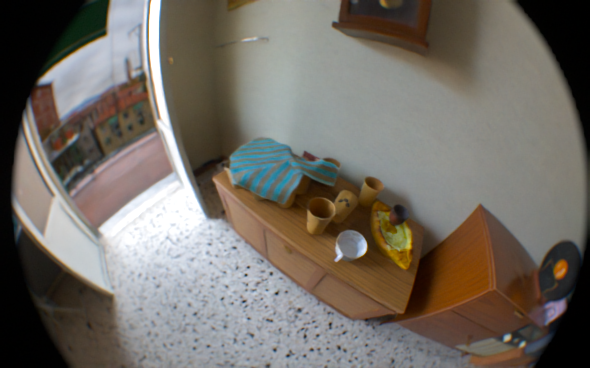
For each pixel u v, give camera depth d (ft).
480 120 1.001
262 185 1.806
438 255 1.930
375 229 1.866
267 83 2.598
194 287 2.480
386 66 1.425
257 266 3.053
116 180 3.962
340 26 1.084
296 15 1.502
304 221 1.981
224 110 3.837
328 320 2.430
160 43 1.008
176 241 3.065
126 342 1.039
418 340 1.967
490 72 0.592
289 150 2.353
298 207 2.124
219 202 4.057
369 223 2.056
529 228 0.743
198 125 3.834
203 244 3.172
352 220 2.068
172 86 2.581
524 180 0.736
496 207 1.209
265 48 2.145
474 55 0.625
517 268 0.618
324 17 1.365
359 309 1.873
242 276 2.855
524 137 0.573
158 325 1.686
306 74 2.103
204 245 3.160
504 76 0.463
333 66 1.809
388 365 1.684
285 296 2.701
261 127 3.354
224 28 2.206
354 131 2.219
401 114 1.671
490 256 0.823
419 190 2.022
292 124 2.828
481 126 1.024
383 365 1.702
